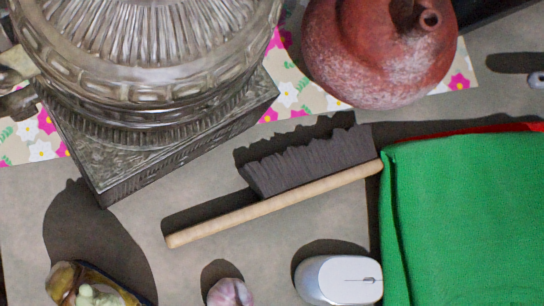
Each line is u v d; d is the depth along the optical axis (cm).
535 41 72.5
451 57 62.4
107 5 37.9
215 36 38.9
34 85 49.5
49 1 39.1
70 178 68.2
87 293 50.3
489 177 65.4
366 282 63.7
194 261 66.4
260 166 65.4
